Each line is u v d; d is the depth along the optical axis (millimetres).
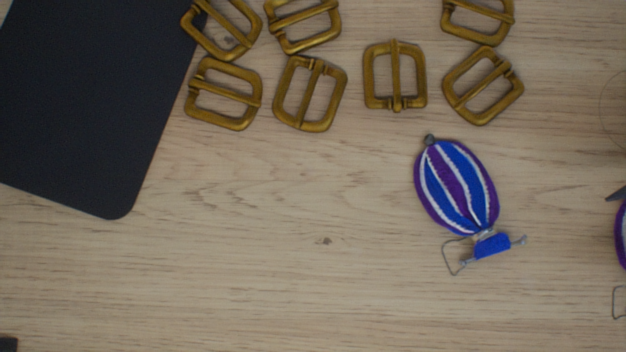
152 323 922
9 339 910
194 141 963
